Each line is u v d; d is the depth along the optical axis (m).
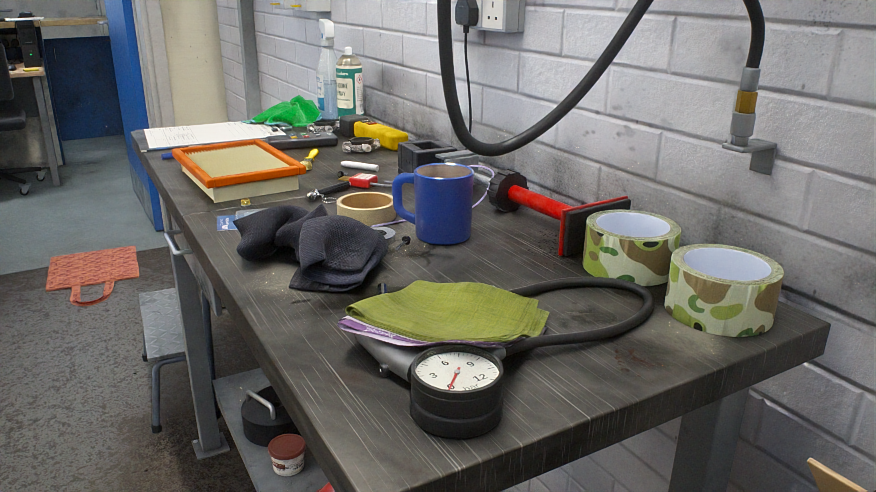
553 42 1.082
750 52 0.718
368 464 0.506
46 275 2.993
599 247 0.809
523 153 1.207
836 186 0.716
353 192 1.147
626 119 0.972
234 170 1.143
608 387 0.603
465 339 0.594
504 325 0.692
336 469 0.515
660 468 1.037
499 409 0.547
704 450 0.785
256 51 2.613
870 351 0.714
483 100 1.289
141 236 3.455
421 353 0.572
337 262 0.798
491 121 1.278
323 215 0.886
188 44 3.070
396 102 1.619
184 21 3.029
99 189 4.223
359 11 1.712
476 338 0.597
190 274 1.687
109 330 2.529
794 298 0.785
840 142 0.704
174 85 3.099
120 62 3.571
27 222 3.646
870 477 0.737
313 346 0.668
